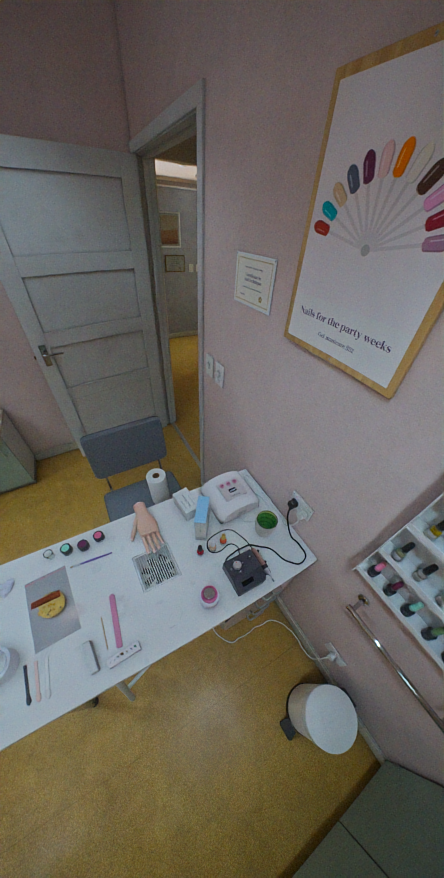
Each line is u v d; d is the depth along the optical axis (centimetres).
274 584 90.3
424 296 38.8
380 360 49.8
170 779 94.6
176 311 417.2
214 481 112.2
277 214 59.9
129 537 99.0
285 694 119.1
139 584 86.5
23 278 126.8
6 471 176.1
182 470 224.8
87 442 121.4
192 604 83.4
